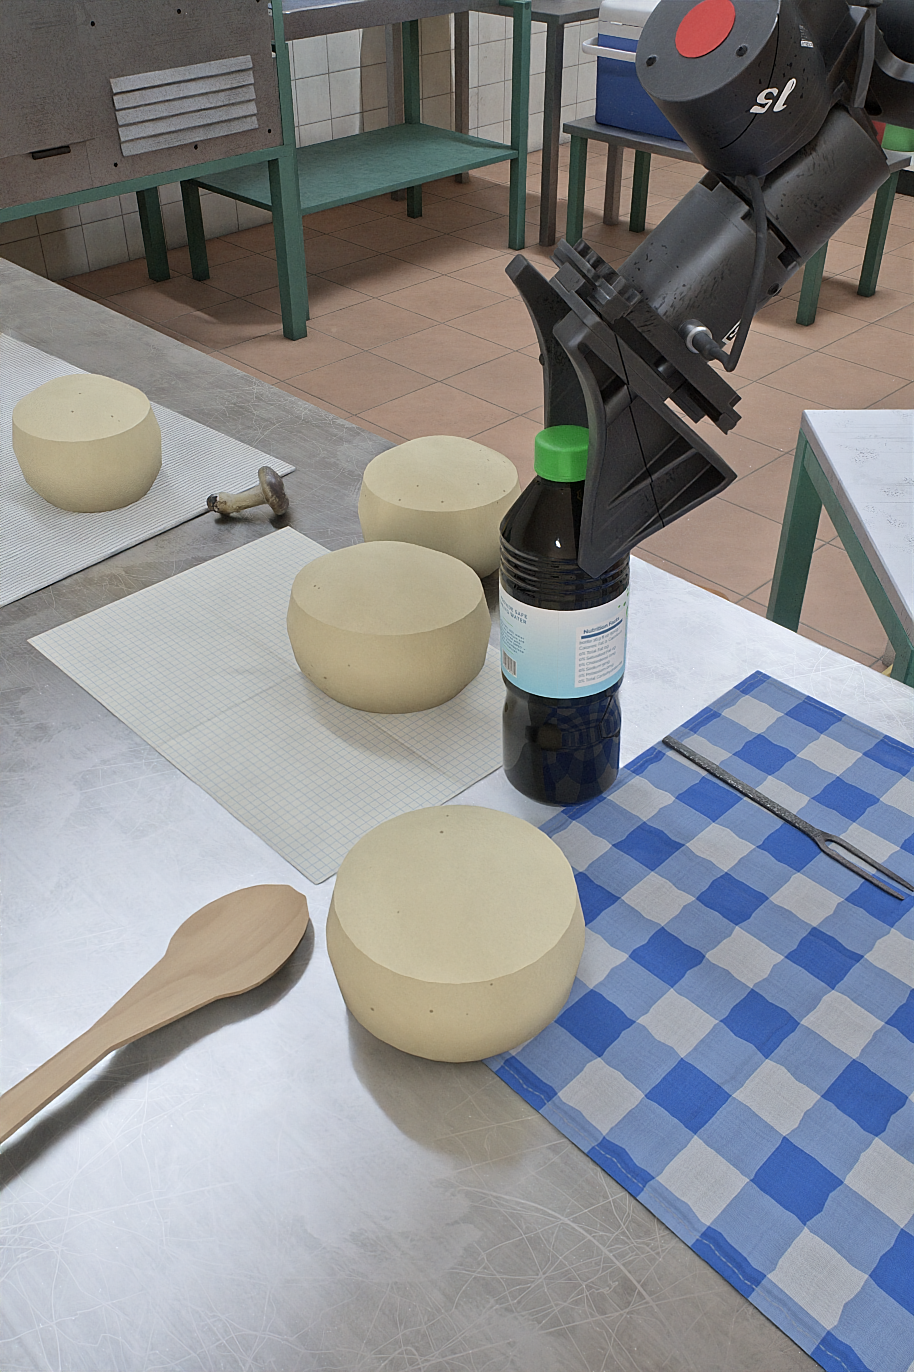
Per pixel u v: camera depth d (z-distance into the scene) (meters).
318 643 0.701
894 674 0.848
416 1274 0.460
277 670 0.762
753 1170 0.492
